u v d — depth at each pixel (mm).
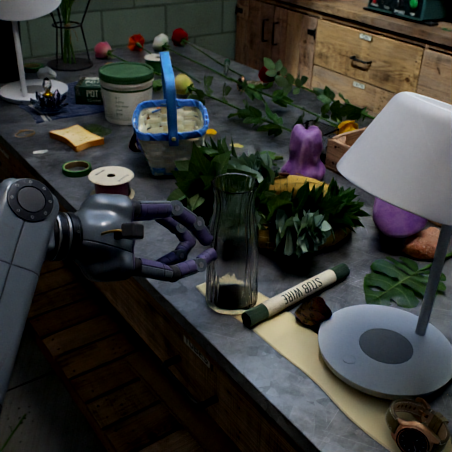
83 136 1473
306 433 738
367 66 3051
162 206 799
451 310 961
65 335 1893
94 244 735
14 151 1436
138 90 1544
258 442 883
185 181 1076
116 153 1431
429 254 1072
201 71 2036
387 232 1071
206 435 1554
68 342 1866
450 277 1040
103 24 3337
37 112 1639
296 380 815
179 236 872
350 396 792
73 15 3218
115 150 1445
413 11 2830
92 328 1927
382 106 3041
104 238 737
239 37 3821
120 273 754
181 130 1429
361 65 3082
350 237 1142
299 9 3356
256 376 818
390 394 773
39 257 612
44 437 1825
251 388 811
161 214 800
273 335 890
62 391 1987
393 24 2856
